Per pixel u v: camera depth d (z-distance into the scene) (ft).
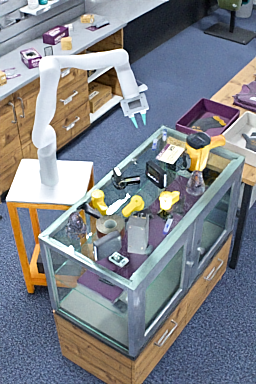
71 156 13.716
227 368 8.930
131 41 17.076
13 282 10.512
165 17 18.338
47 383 8.745
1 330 9.601
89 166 9.209
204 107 10.542
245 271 10.667
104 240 6.588
